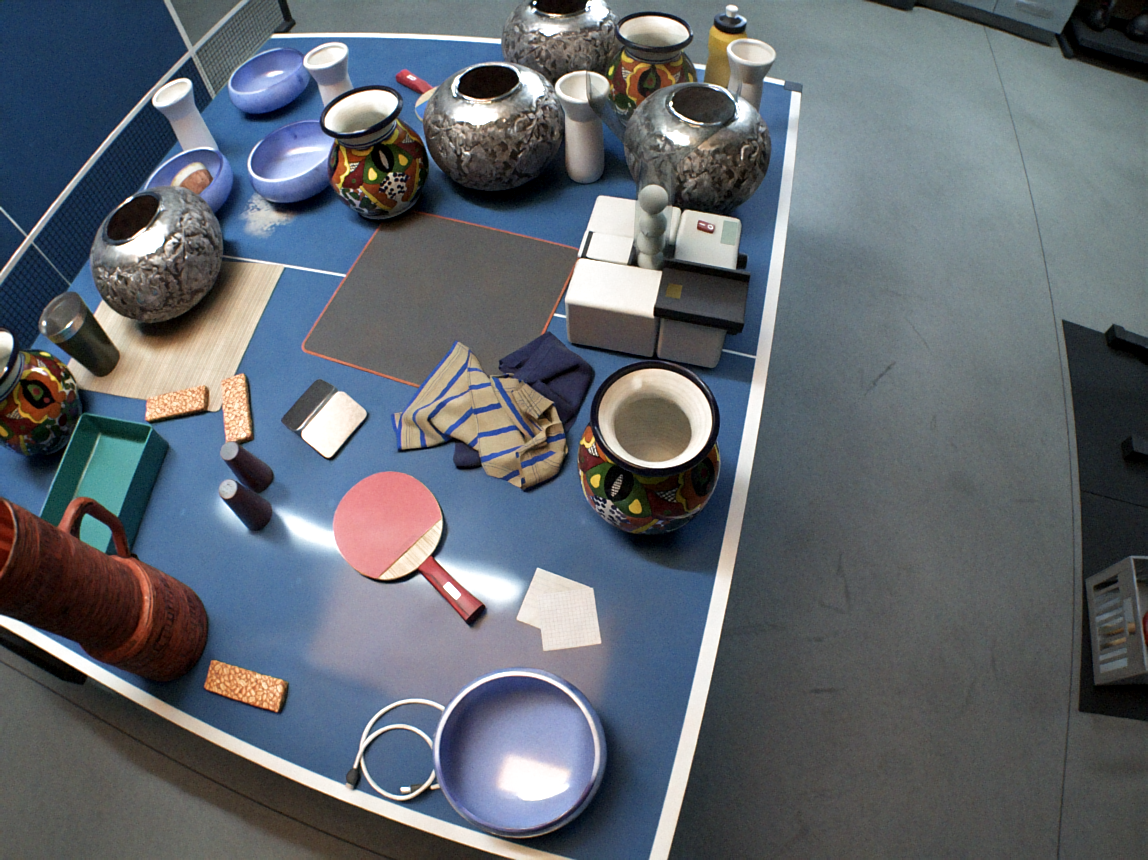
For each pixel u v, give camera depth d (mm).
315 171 1147
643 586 882
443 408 975
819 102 2509
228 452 874
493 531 920
